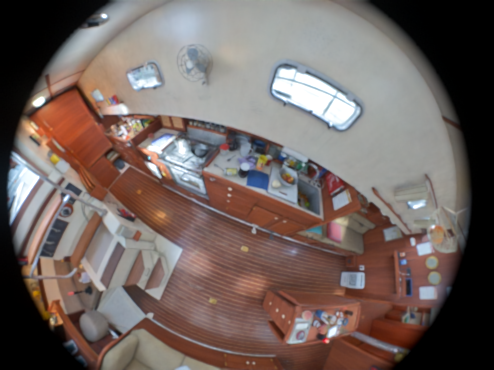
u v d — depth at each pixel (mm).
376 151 296
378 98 134
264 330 808
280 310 696
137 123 1072
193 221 1495
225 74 331
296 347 608
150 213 1406
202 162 916
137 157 1216
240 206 1148
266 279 1225
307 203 1055
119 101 537
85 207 478
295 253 1465
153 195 1565
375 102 153
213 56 254
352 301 529
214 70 319
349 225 1338
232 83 369
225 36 169
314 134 453
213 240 1411
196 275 1135
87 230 447
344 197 654
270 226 1345
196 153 1004
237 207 1200
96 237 566
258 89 366
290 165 1083
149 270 823
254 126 580
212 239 1416
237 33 154
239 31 146
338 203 704
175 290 960
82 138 599
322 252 1509
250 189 824
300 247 1524
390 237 752
